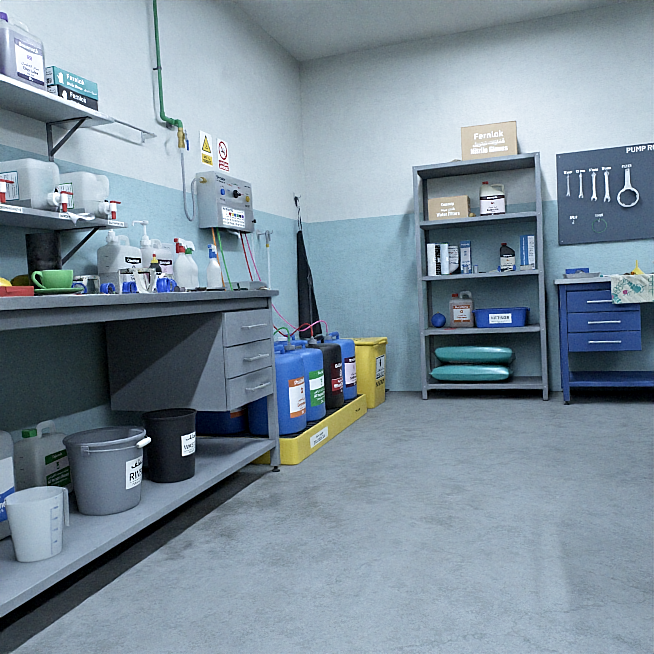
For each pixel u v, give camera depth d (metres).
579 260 4.992
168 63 3.607
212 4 4.130
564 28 4.923
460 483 2.832
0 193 2.044
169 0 3.642
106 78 3.080
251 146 4.618
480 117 5.157
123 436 2.378
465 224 5.009
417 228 4.913
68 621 1.784
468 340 5.300
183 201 3.705
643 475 2.819
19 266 2.525
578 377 4.684
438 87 5.247
